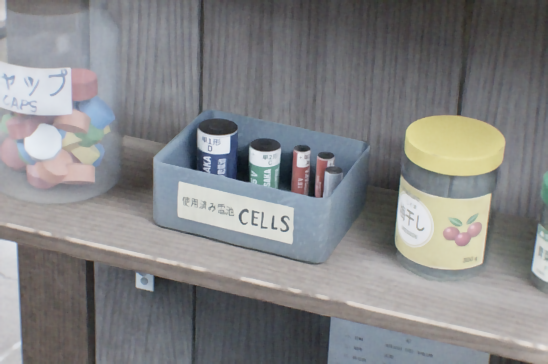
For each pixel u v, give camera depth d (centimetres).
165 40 127.2
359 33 120.4
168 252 114.2
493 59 117.3
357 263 114.0
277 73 124.7
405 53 119.8
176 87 128.9
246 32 124.0
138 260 114.1
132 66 129.5
